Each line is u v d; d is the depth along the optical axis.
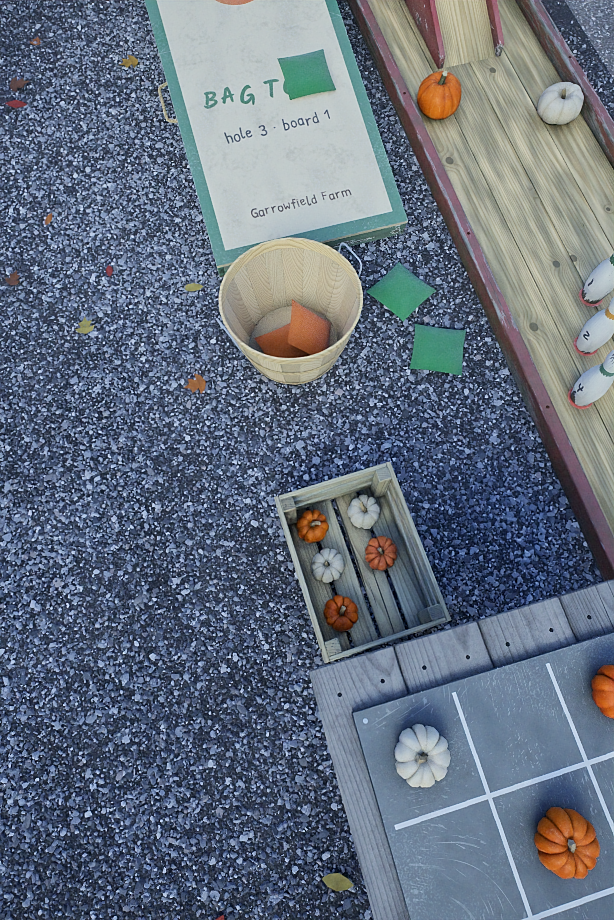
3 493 1.622
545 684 0.966
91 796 1.376
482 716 0.951
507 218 1.890
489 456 1.648
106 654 1.475
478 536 1.572
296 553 1.546
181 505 1.607
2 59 2.171
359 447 1.657
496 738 0.940
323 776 1.387
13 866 1.331
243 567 1.549
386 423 1.678
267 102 1.865
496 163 1.965
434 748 0.895
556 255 1.841
